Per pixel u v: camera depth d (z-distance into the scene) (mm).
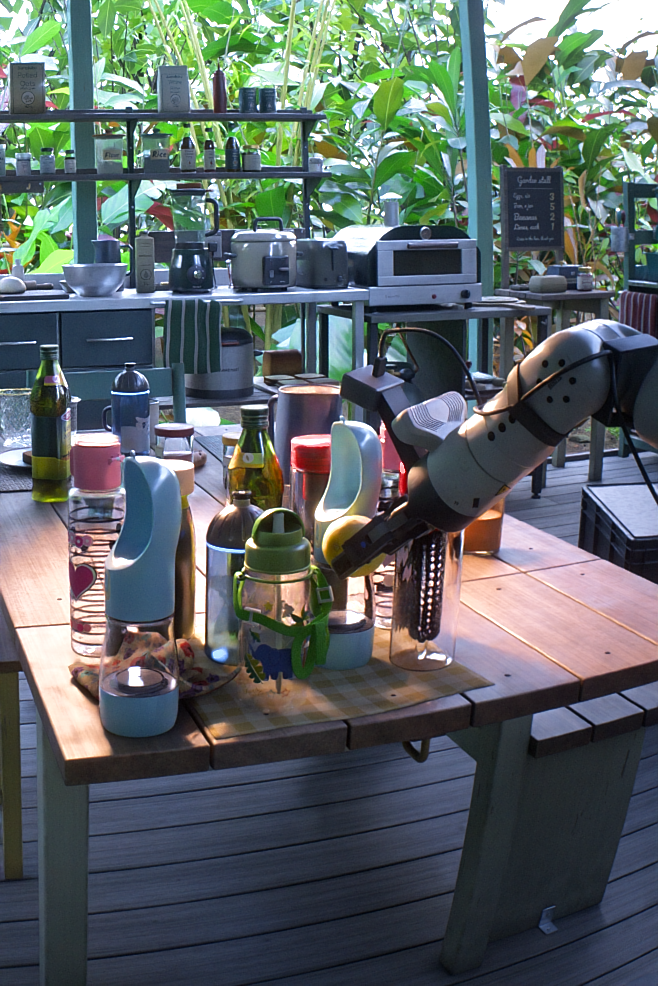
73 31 4871
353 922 1773
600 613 1231
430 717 1030
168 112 4759
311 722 1034
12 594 1470
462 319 4525
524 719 1514
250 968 1673
